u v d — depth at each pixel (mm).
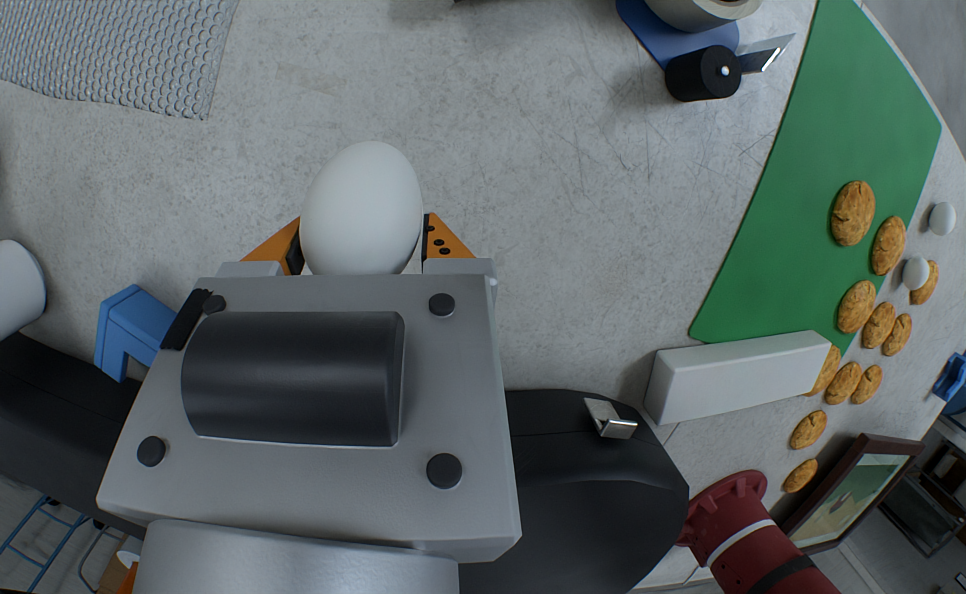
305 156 272
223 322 62
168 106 238
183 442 56
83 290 288
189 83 234
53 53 192
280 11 223
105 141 237
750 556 403
